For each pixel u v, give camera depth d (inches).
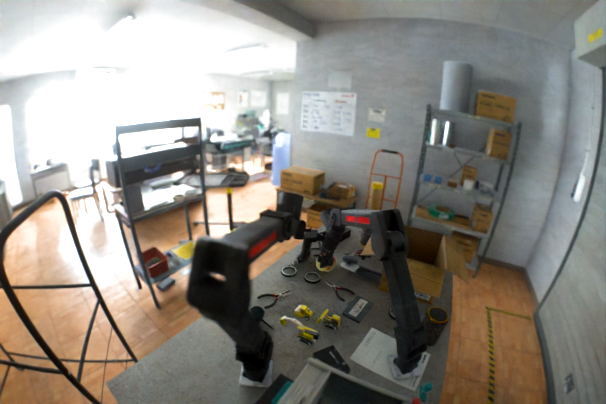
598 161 37.80
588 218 42.10
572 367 27.27
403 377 20.48
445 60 82.96
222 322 13.19
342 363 21.99
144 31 96.37
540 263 71.97
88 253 83.39
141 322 58.10
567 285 46.37
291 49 163.19
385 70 97.88
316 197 117.84
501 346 52.77
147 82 194.03
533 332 54.18
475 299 74.82
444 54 82.24
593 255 36.05
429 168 101.31
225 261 13.25
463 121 87.41
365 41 97.60
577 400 18.25
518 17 49.85
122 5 60.19
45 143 121.45
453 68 72.03
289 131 363.65
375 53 97.38
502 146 70.80
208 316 13.34
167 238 105.10
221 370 20.93
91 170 101.51
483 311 68.46
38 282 57.11
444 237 37.45
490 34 68.25
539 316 57.11
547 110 65.00
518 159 78.48
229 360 22.28
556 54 53.57
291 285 35.33
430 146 83.98
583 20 24.10
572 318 37.29
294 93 125.20
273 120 372.78
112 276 73.83
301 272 38.52
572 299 40.79
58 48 74.08
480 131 84.67
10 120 86.85
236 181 98.21
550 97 62.37
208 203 149.23
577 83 48.43
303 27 99.92
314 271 38.96
